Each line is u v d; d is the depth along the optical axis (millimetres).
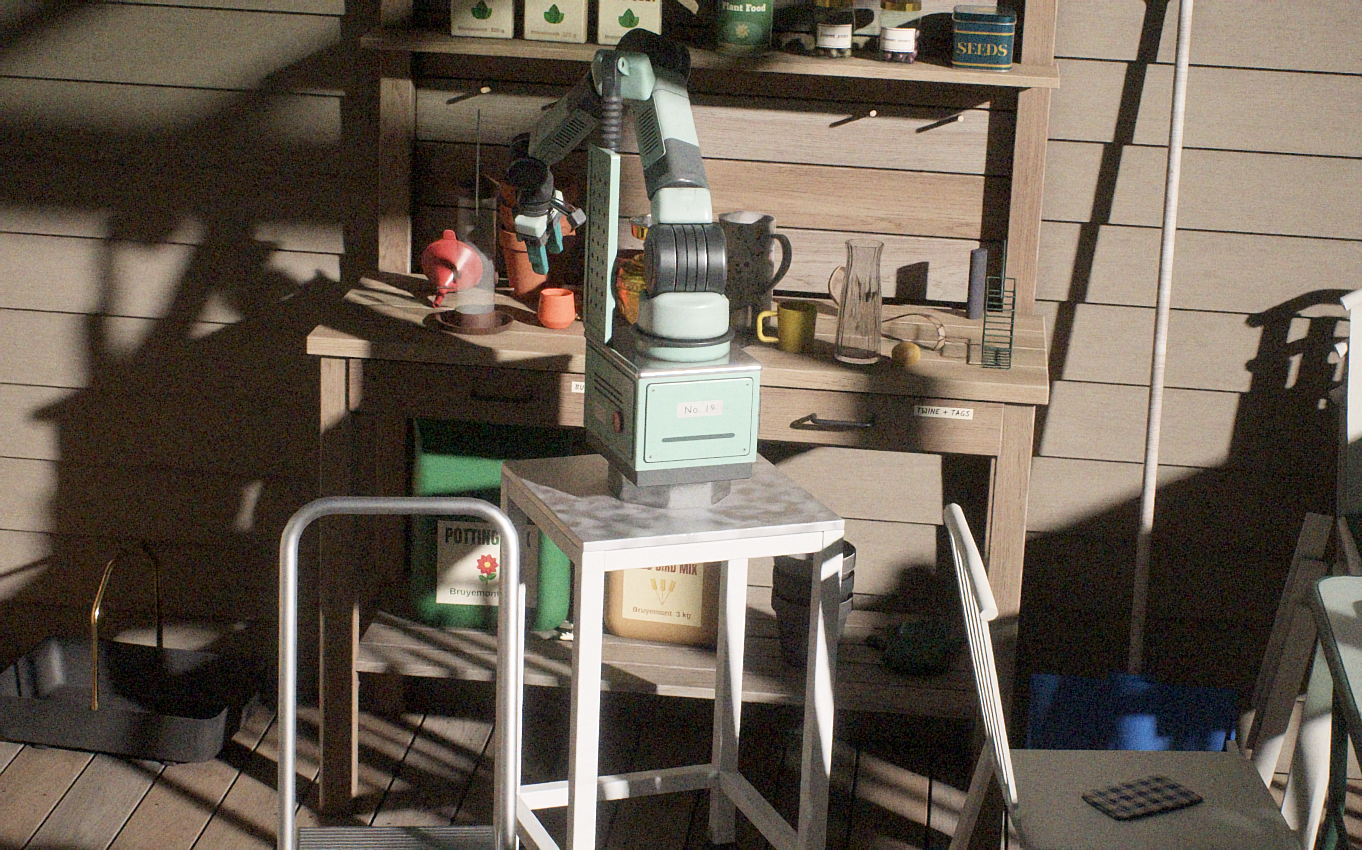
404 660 5075
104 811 5094
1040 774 4384
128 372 5505
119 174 5400
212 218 5400
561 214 4841
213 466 5539
